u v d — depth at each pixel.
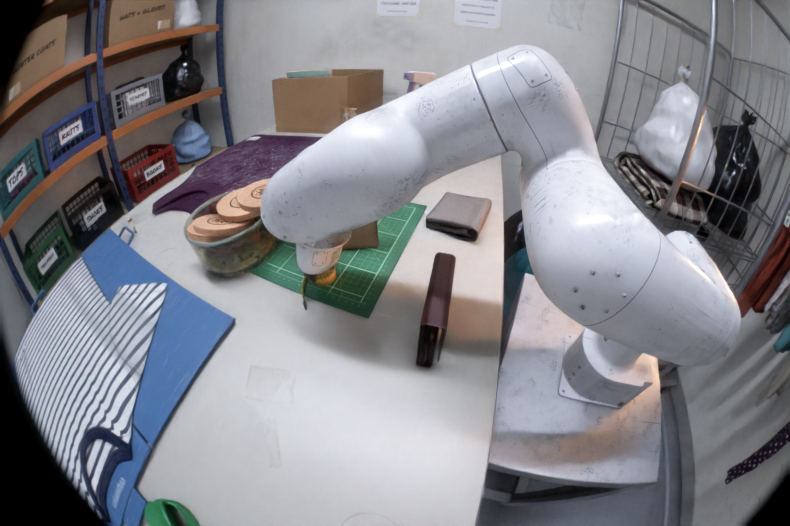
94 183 0.753
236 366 0.253
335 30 1.145
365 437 0.218
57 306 0.148
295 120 0.959
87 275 0.249
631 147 1.123
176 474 0.109
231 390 0.226
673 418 0.754
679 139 0.614
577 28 0.908
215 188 0.567
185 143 1.261
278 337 0.301
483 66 0.177
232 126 1.592
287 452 0.186
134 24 0.534
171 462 0.118
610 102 1.046
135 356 0.193
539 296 0.516
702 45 0.682
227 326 0.286
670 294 0.111
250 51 1.265
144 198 0.971
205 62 1.339
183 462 0.127
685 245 0.210
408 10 1.037
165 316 0.266
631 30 0.820
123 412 0.122
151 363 0.201
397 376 0.282
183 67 1.044
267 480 0.153
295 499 0.145
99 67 0.433
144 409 0.147
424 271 0.430
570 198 0.140
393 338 0.325
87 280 0.241
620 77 0.965
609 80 0.951
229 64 1.330
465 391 0.271
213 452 0.156
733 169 0.566
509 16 0.965
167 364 0.211
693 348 0.122
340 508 0.148
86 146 0.516
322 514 0.138
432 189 0.657
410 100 0.203
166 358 0.217
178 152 1.263
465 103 0.181
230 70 1.354
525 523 0.523
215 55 1.302
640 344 0.136
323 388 0.257
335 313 0.347
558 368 0.380
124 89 0.656
